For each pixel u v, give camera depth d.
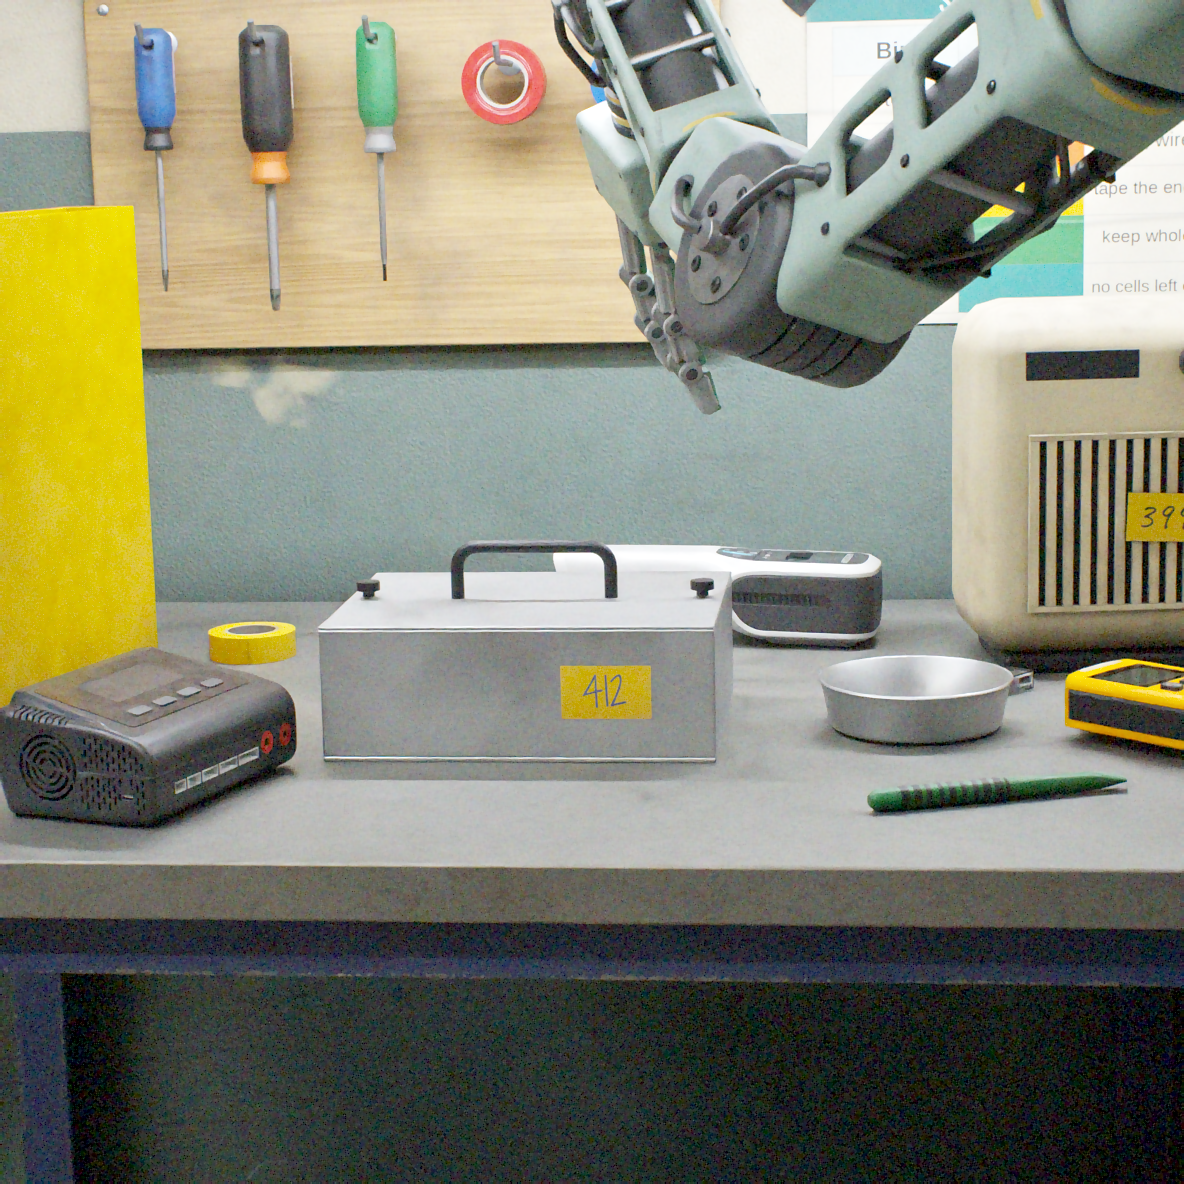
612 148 1.450
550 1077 1.968
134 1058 2.002
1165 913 1.199
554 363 1.869
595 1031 1.958
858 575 1.683
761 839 1.260
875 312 1.128
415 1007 1.970
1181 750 1.413
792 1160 1.960
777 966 1.259
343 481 1.901
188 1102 2.004
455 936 1.274
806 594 1.691
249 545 1.918
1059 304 1.589
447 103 1.831
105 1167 2.022
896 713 1.428
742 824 1.287
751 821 1.292
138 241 1.872
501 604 1.472
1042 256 1.816
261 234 1.862
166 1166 2.016
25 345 1.547
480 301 1.854
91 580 1.637
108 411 1.653
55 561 1.590
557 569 1.738
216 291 1.873
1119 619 1.597
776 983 1.936
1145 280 1.812
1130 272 1.812
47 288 1.571
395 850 1.256
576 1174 1.981
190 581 1.928
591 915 1.229
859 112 1.090
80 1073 1.959
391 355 1.880
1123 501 1.578
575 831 1.282
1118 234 1.808
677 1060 1.955
